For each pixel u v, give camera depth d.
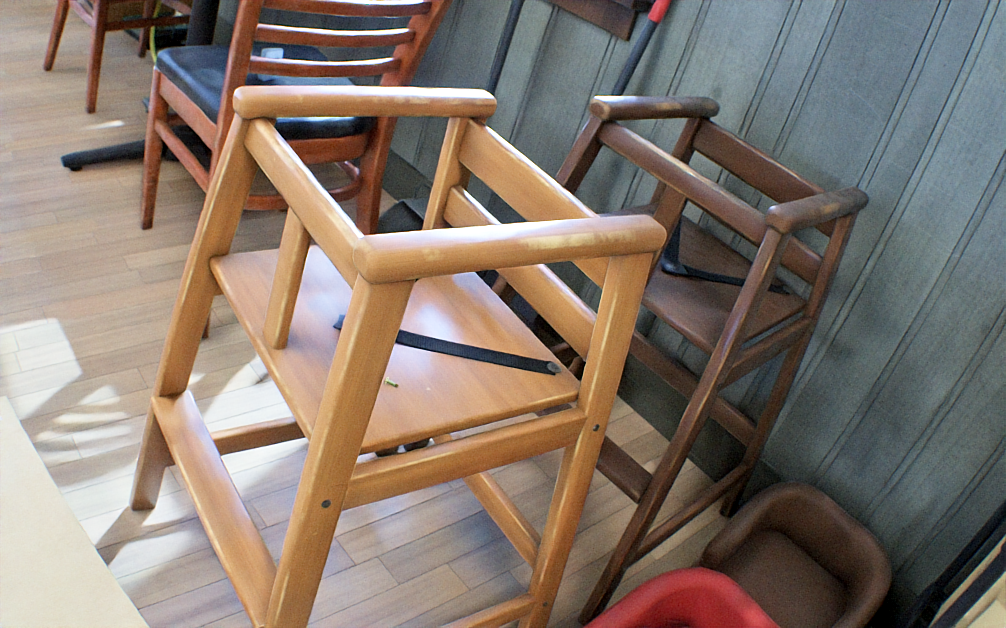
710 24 1.465
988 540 1.225
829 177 1.359
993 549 1.134
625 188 1.712
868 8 1.218
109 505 1.180
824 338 1.435
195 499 0.924
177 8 2.424
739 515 1.340
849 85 1.286
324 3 1.261
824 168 1.362
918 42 1.166
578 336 0.919
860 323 1.370
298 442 1.437
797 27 1.332
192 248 0.920
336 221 0.694
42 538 0.764
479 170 1.005
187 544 1.176
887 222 1.293
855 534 1.334
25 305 1.483
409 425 0.794
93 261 1.673
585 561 1.399
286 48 1.739
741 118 1.468
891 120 1.242
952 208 1.193
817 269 1.280
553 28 1.758
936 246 1.230
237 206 0.899
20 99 2.212
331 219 0.698
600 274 0.863
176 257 1.780
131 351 1.485
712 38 1.470
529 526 1.131
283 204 1.535
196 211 1.963
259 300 0.886
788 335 1.236
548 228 0.731
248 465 1.353
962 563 1.220
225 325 1.639
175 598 1.088
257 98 0.806
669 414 1.735
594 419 0.933
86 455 1.243
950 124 1.161
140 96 2.440
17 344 1.389
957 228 1.193
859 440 1.410
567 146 1.806
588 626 1.083
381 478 0.765
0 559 0.720
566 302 0.923
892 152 1.255
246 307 0.868
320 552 0.769
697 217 1.593
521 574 1.335
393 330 0.671
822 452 1.476
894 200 1.272
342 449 0.710
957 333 1.227
